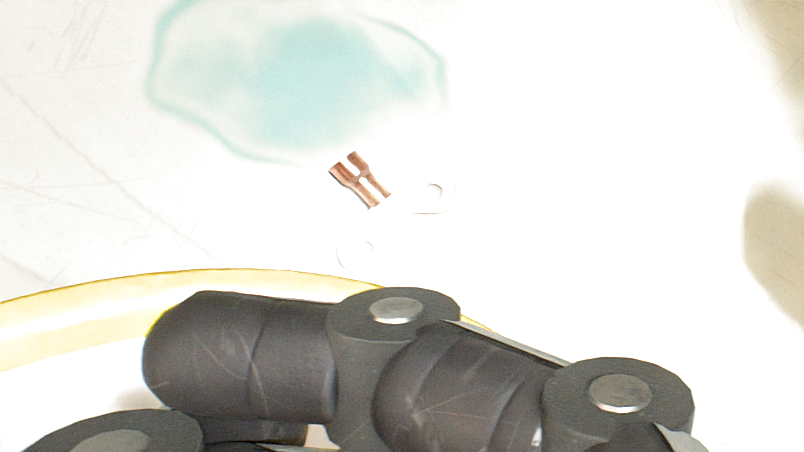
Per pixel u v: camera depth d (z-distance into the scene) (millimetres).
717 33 314
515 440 81
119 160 196
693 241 281
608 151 272
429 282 229
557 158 261
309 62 226
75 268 186
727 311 281
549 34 272
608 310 257
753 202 301
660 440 76
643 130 282
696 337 272
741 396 275
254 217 209
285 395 89
